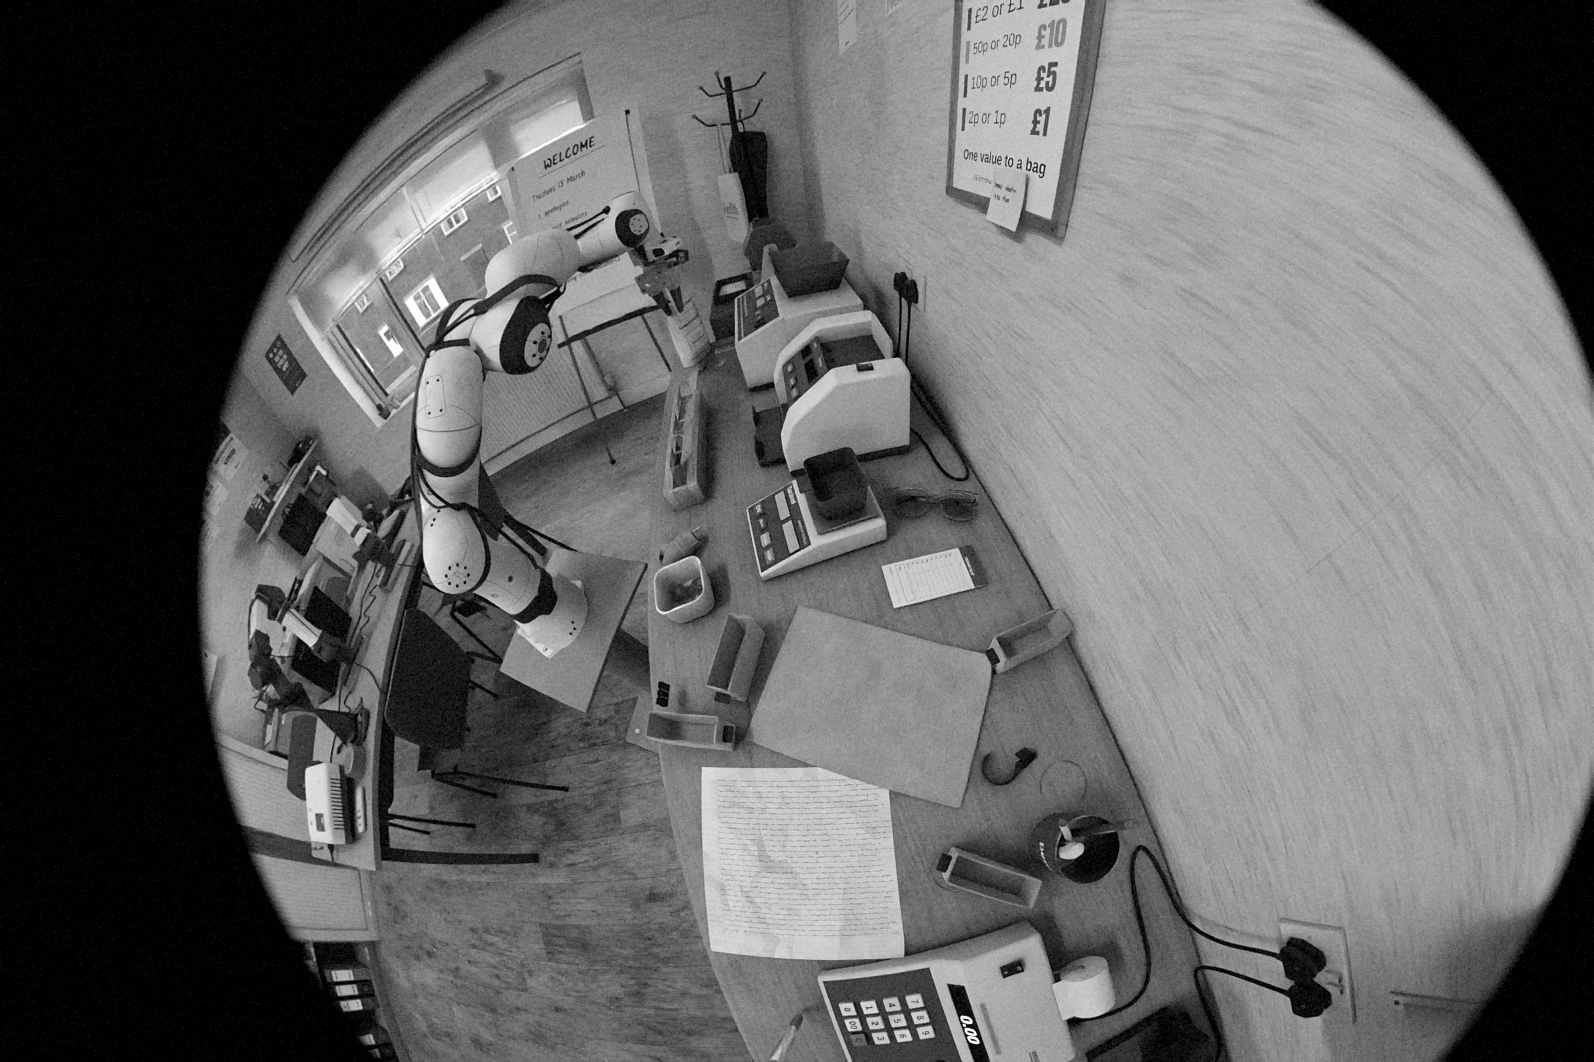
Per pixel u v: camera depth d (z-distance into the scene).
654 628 0.559
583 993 0.657
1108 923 0.365
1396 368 0.095
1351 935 0.127
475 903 0.712
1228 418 0.232
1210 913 0.327
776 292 0.800
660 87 0.667
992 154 0.308
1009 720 0.505
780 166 1.289
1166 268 0.220
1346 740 0.175
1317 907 0.174
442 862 0.484
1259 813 0.264
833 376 0.572
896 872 0.411
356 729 0.381
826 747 0.482
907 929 0.374
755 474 0.715
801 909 0.382
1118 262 0.261
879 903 0.390
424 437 0.261
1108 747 0.484
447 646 0.696
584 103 0.553
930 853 0.423
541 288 0.340
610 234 0.455
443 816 0.861
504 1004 0.500
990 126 0.279
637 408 2.115
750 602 0.585
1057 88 0.175
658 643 0.548
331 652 0.381
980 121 0.285
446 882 0.708
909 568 0.610
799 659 0.539
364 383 0.807
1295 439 0.183
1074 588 0.541
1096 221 0.255
